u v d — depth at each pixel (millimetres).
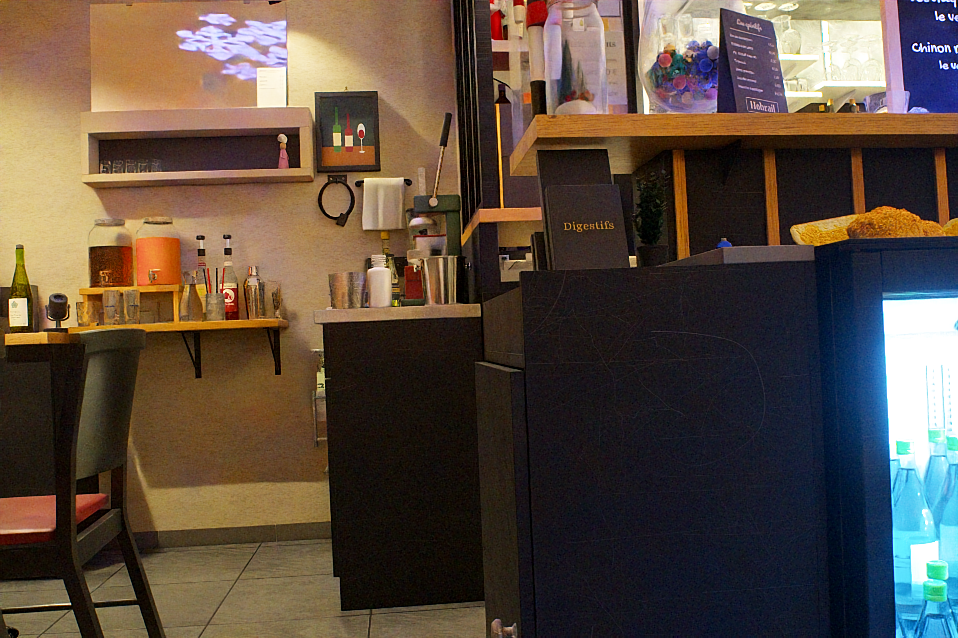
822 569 1047
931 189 1602
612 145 1493
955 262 1013
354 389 2464
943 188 1594
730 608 1033
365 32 3445
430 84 3467
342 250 3412
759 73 1536
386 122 3444
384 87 3447
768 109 1532
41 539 1569
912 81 1791
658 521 1027
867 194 1587
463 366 2499
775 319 1049
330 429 2455
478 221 2517
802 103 3464
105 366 1671
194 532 3313
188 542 3309
